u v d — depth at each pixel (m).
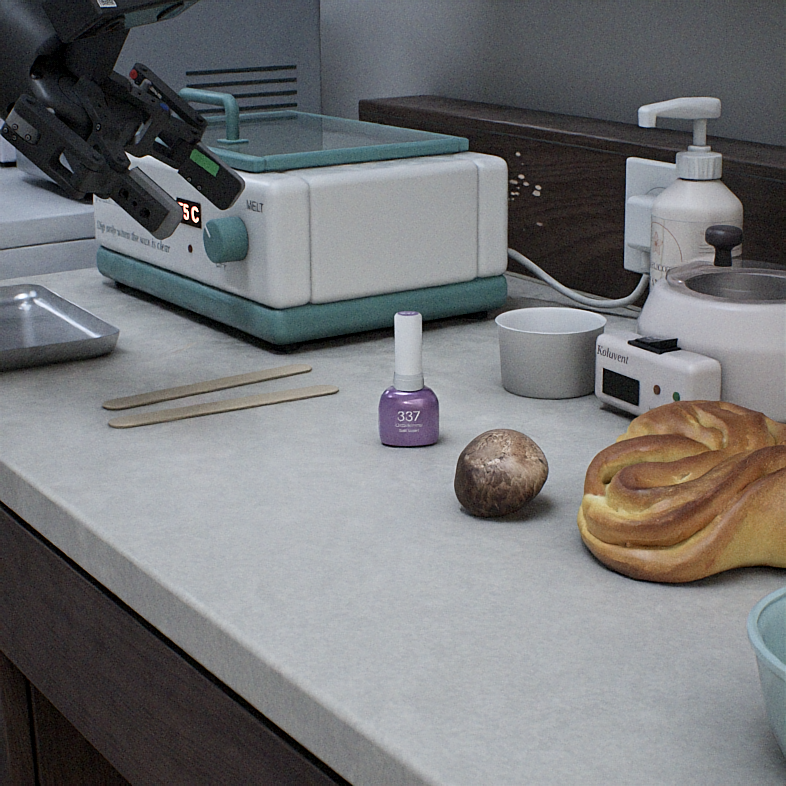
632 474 0.721
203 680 0.699
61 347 1.068
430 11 1.516
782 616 0.566
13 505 0.879
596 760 0.553
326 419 0.947
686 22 1.231
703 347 0.901
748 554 0.706
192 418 0.952
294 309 1.086
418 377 0.888
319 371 1.051
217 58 1.492
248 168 1.089
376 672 0.623
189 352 1.101
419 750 0.562
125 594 0.756
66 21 0.830
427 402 0.889
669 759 0.553
